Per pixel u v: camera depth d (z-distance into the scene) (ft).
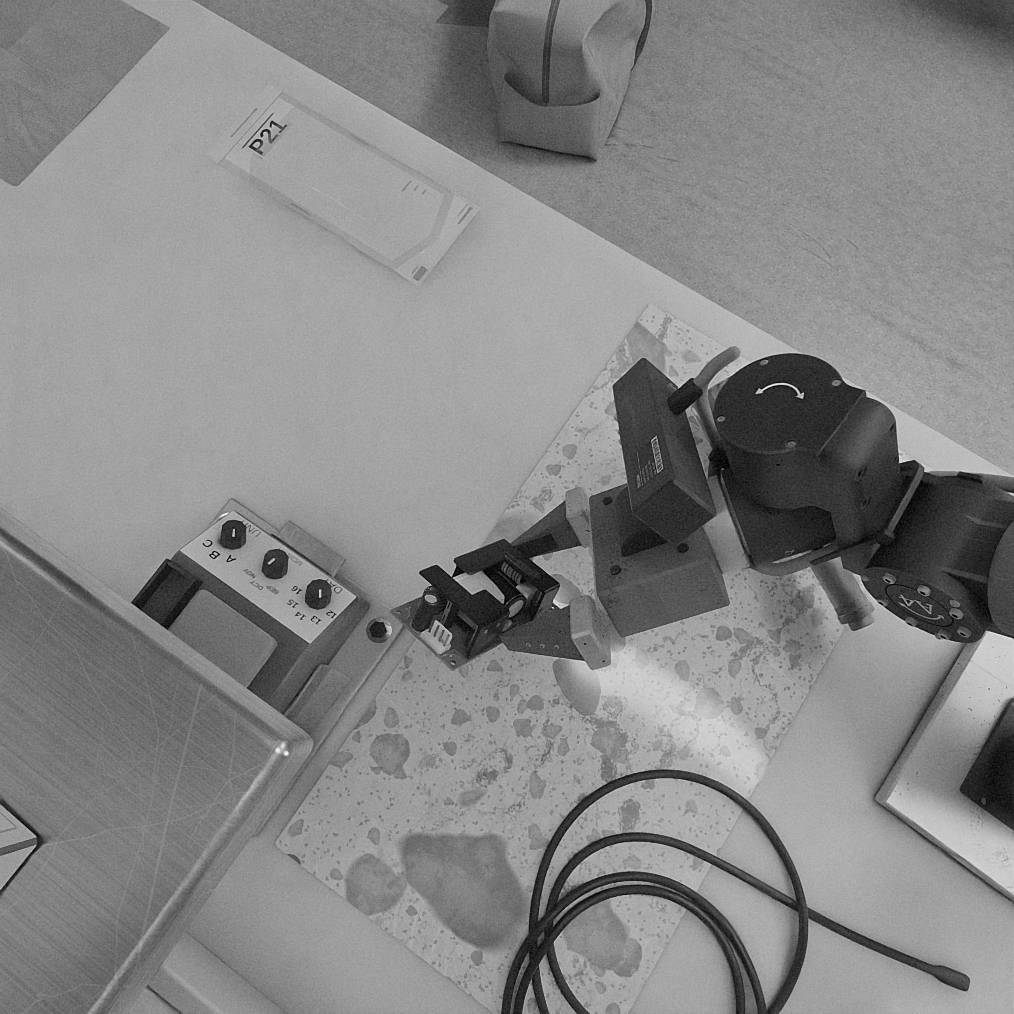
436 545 1.870
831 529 1.246
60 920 0.476
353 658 1.787
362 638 1.799
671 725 1.754
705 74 5.766
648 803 1.712
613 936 1.646
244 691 0.557
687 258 5.378
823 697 1.776
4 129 2.175
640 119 5.669
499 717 1.760
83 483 1.914
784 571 1.316
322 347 2.004
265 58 2.234
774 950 1.645
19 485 1.914
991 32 5.848
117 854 0.485
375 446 1.935
